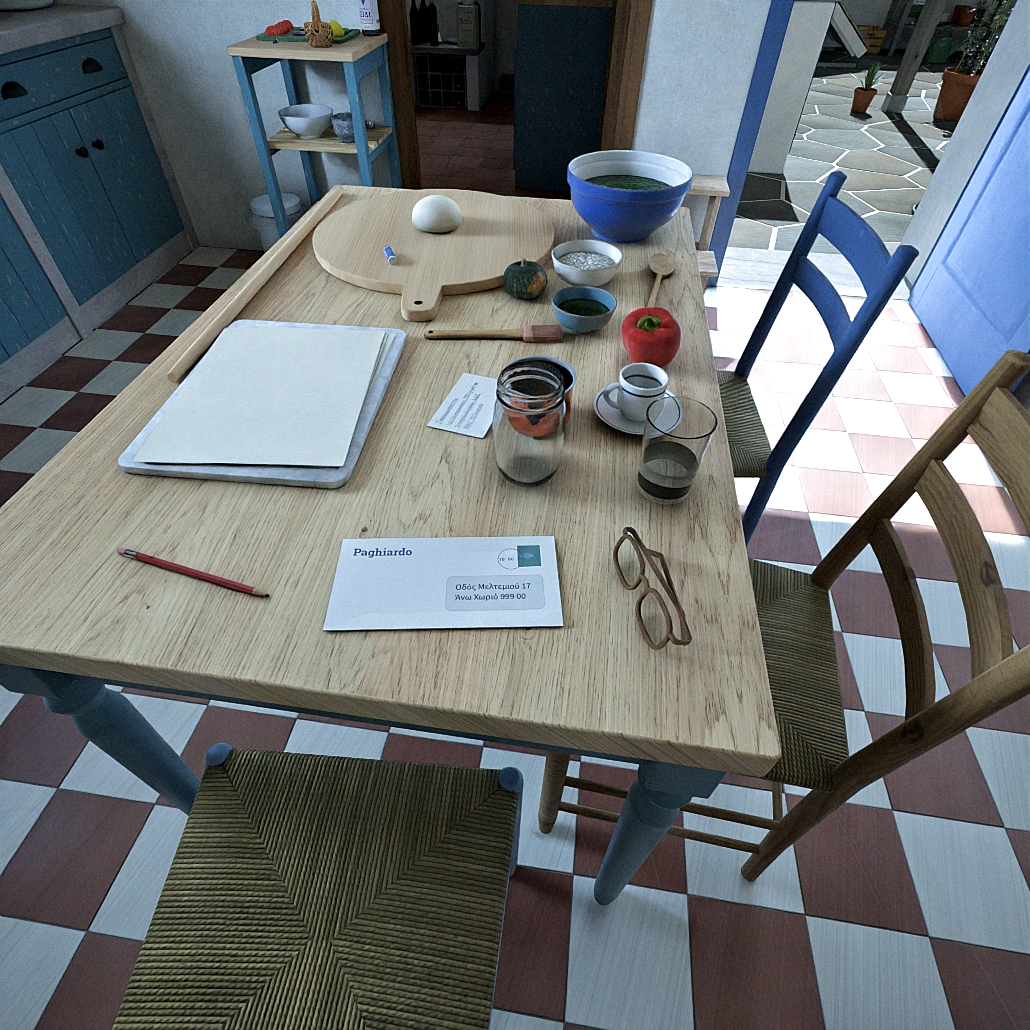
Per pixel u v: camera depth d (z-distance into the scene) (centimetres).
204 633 54.0
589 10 293.2
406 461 70.6
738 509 65.8
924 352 232.4
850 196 352.7
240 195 272.5
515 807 73.5
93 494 66.1
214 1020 58.9
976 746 124.6
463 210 121.1
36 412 199.1
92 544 61.1
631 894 105.3
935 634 143.4
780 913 103.7
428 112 474.5
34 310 209.8
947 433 73.5
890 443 193.4
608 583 58.5
